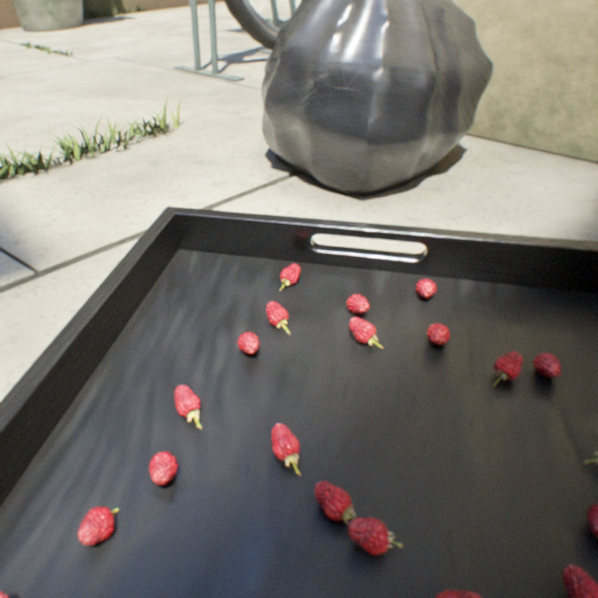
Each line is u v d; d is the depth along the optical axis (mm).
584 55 655
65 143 813
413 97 553
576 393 333
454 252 442
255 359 377
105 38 2044
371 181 602
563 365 355
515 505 270
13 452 292
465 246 437
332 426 321
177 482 293
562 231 529
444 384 346
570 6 650
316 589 240
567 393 334
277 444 297
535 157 709
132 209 632
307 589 240
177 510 278
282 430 300
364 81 545
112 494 288
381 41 545
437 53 586
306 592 239
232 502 280
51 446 319
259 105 1026
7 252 558
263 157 766
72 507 283
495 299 424
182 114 999
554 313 405
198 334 406
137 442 318
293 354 380
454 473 288
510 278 439
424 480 285
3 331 434
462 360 365
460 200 605
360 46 557
